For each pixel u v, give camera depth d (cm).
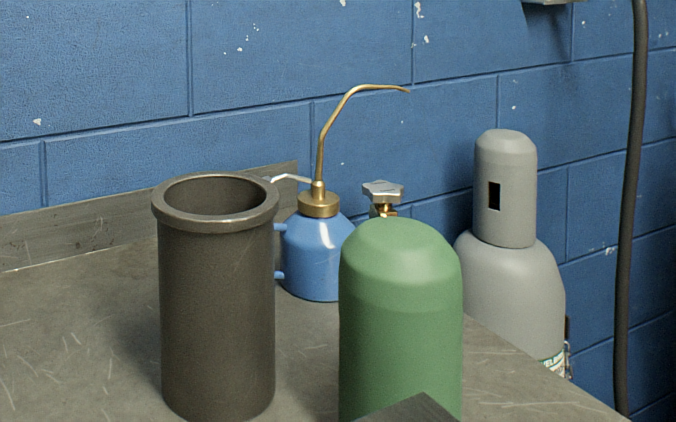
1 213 75.3
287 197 92.3
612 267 130.0
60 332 62.9
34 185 76.8
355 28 96.9
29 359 58.8
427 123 104.7
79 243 78.9
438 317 43.3
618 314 100.9
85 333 62.6
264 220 49.8
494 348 59.1
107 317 65.3
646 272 135.6
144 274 73.9
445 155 107.0
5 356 59.3
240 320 49.6
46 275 74.1
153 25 82.3
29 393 54.2
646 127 132.2
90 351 59.8
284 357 58.4
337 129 96.6
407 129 102.8
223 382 49.7
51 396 53.8
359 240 46.8
